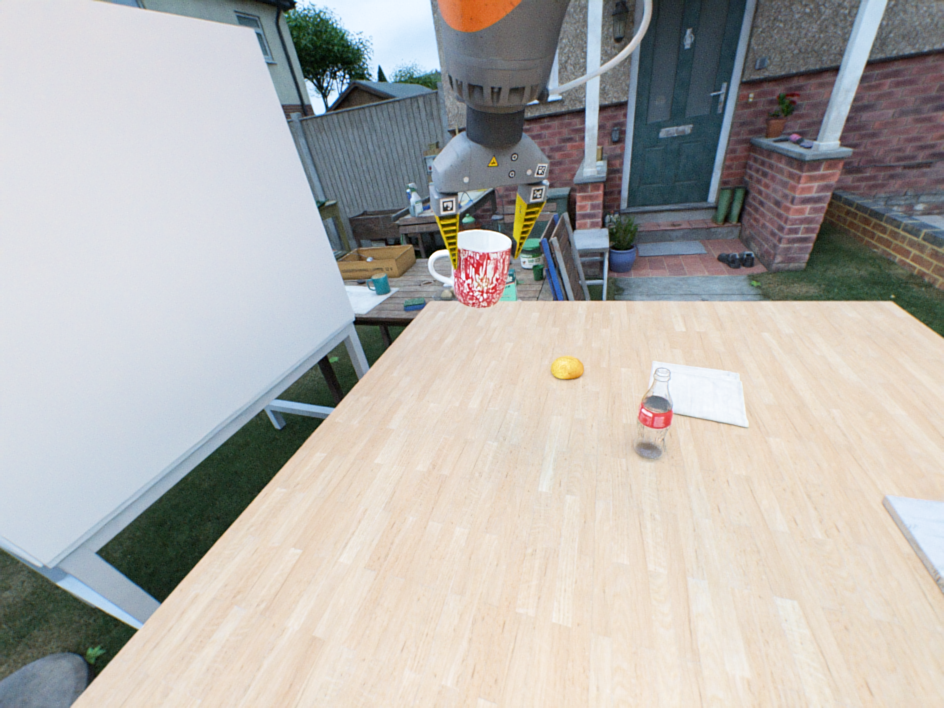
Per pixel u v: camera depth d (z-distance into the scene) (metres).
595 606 0.458
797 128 3.440
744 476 0.578
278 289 1.186
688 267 3.383
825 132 2.490
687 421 0.689
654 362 0.848
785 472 0.573
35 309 0.688
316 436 0.804
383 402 0.872
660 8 4.551
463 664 0.428
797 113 3.381
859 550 0.468
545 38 0.297
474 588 0.496
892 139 3.288
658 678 0.393
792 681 0.377
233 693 0.436
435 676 0.422
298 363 1.291
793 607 0.428
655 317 1.022
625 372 0.837
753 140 3.497
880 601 0.422
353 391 0.929
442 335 1.111
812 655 0.391
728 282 3.030
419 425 0.786
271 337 1.173
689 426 0.678
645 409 0.584
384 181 4.967
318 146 4.972
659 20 4.611
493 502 0.603
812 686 0.372
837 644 0.396
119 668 0.476
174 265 0.901
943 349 0.753
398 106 4.392
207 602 0.531
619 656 0.414
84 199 0.741
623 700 0.383
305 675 0.441
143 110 0.822
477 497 0.615
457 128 4.260
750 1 3.144
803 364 0.775
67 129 0.712
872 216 3.009
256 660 0.461
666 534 0.519
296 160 1.217
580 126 3.942
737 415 0.677
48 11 0.678
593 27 2.547
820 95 3.274
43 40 0.675
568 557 0.512
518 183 0.418
